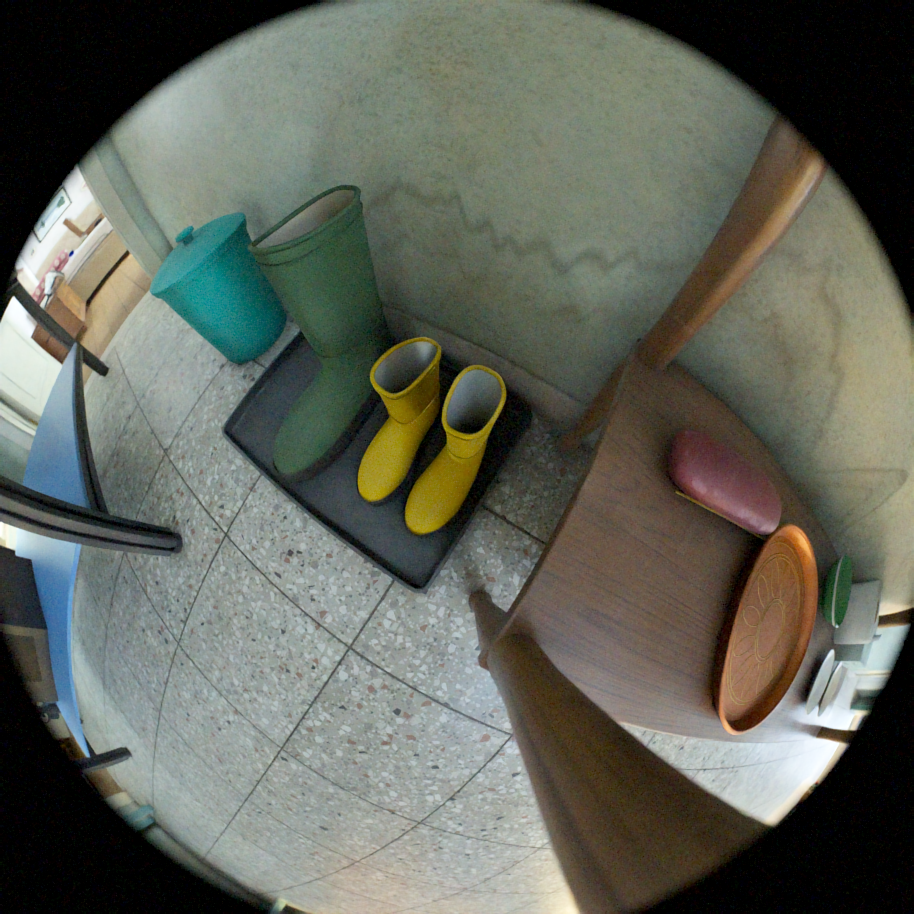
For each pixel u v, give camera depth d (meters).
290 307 0.253
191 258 0.255
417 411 0.371
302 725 0.333
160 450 0.469
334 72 0.076
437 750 0.332
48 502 0.113
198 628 0.370
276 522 0.434
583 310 0.268
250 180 0.252
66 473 0.210
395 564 0.416
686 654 0.154
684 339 0.176
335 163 0.209
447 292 0.358
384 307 0.452
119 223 0.282
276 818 0.230
